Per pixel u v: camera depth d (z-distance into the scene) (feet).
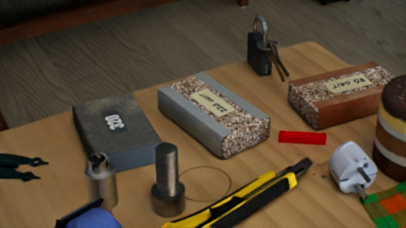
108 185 1.757
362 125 2.286
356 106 2.273
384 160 2.040
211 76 2.569
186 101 2.264
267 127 2.189
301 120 2.317
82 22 8.578
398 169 2.007
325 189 2.014
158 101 2.354
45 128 2.303
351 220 1.899
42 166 2.129
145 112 2.374
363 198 1.933
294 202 1.969
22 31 8.226
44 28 8.355
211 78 2.384
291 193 2.003
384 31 8.961
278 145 2.201
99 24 9.250
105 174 1.749
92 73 8.152
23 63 8.395
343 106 2.248
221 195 2.002
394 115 1.940
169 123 2.316
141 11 9.565
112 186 1.771
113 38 8.896
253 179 2.061
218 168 2.108
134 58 8.437
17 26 8.169
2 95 7.779
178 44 8.721
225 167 2.112
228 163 2.128
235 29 9.048
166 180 1.868
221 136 2.098
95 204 1.652
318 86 2.331
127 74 8.116
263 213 1.933
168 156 1.823
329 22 9.194
